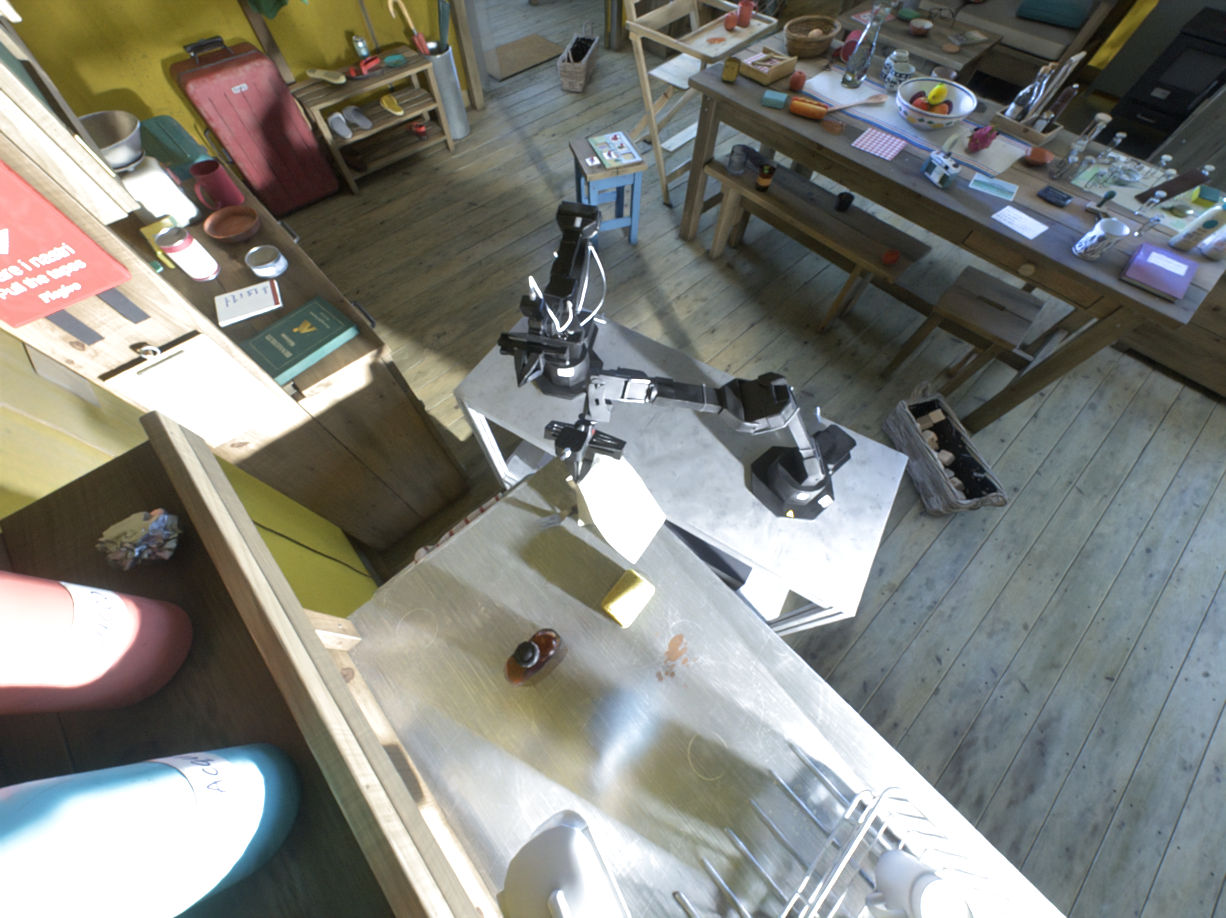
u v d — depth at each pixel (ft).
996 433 6.605
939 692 5.040
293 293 3.844
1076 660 5.200
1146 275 4.477
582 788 2.259
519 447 5.941
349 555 5.159
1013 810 4.556
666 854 2.144
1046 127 5.586
